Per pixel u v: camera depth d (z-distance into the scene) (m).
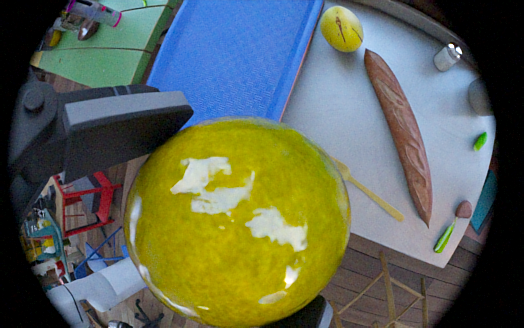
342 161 0.360
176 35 0.419
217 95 0.404
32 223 2.033
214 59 0.402
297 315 0.056
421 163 0.284
